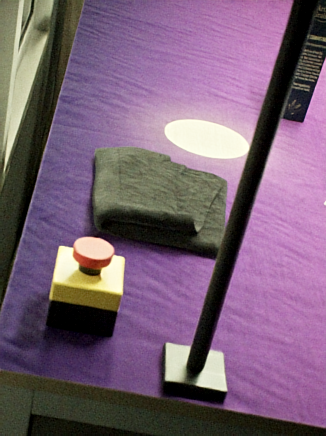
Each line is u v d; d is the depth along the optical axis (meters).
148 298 0.939
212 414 0.815
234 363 0.871
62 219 1.047
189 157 1.260
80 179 1.142
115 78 1.469
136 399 0.810
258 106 1.477
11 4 1.456
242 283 0.999
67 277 0.847
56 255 0.978
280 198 1.200
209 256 1.037
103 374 0.820
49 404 0.832
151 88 1.460
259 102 1.494
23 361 0.815
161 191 1.094
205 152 1.284
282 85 0.675
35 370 0.807
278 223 1.138
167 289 0.961
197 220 1.069
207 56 1.646
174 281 0.977
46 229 1.021
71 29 2.700
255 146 0.705
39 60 2.250
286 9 2.010
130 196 1.066
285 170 1.280
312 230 1.138
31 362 0.816
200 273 1.001
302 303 0.987
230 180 1.220
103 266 0.845
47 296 0.909
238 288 0.989
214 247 1.031
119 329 0.883
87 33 1.633
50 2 2.401
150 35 1.690
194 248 1.029
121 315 0.904
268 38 1.805
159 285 0.965
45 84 2.746
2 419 0.845
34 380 0.804
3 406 0.836
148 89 1.454
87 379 0.810
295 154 1.335
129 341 0.870
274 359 0.889
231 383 0.844
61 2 2.902
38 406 0.834
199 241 1.030
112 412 0.833
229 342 0.899
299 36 0.655
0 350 0.822
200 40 1.719
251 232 1.105
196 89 1.493
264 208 1.167
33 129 2.494
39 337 0.849
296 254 1.078
